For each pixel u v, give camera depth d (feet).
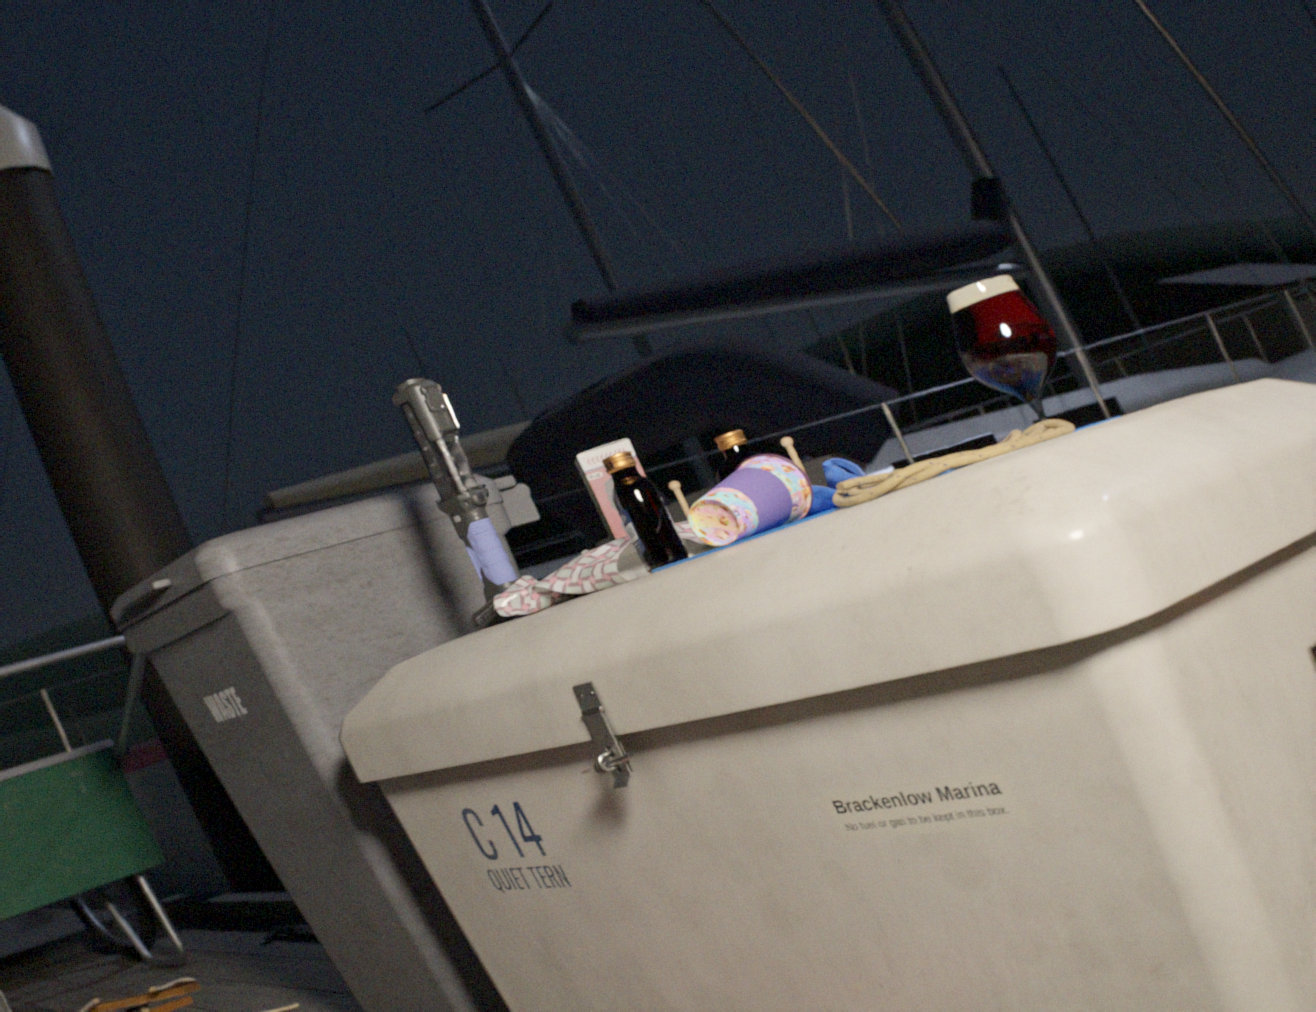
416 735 5.475
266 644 6.542
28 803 10.776
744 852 4.397
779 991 4.524
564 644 4.760
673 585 4.441
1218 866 3.237
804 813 4.138
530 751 4.940
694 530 4.659
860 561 3.700
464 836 5.608
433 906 6.626
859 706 3.835
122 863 11.096
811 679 3.845
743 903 4.492
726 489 4.628
